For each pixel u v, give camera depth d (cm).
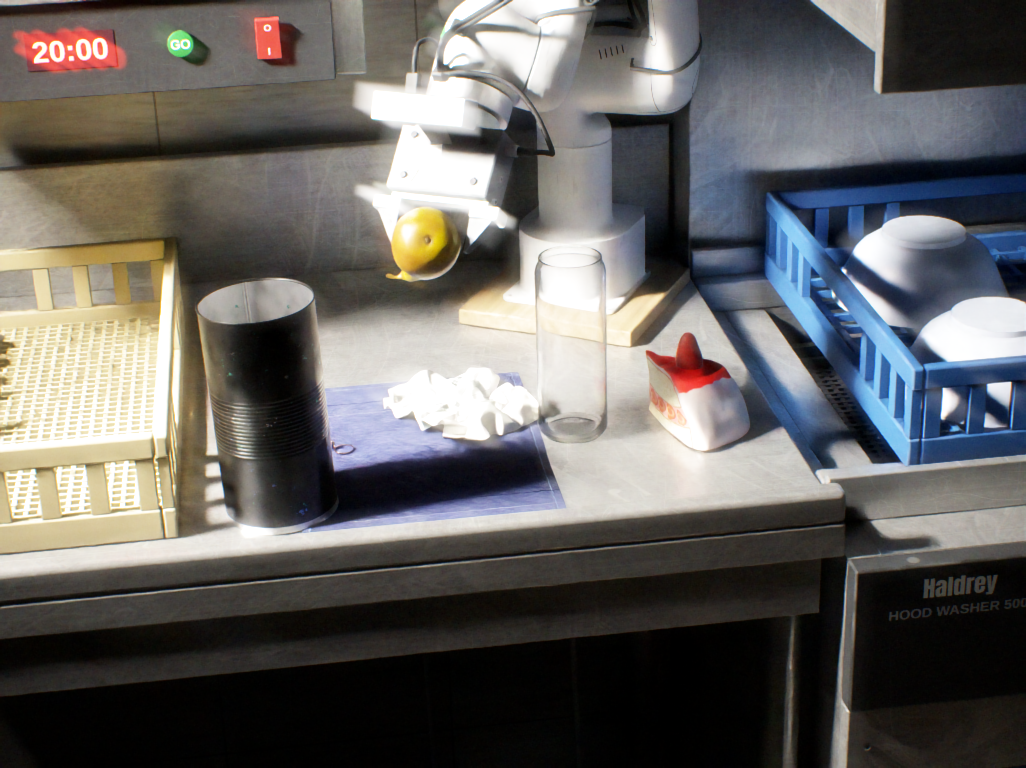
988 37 147.4
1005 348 179.5
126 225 218.3
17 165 217.8
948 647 169.7
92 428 184.2
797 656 175.0
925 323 200.3
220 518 169.9
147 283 221.5
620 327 201.9
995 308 185.3
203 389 195.1
